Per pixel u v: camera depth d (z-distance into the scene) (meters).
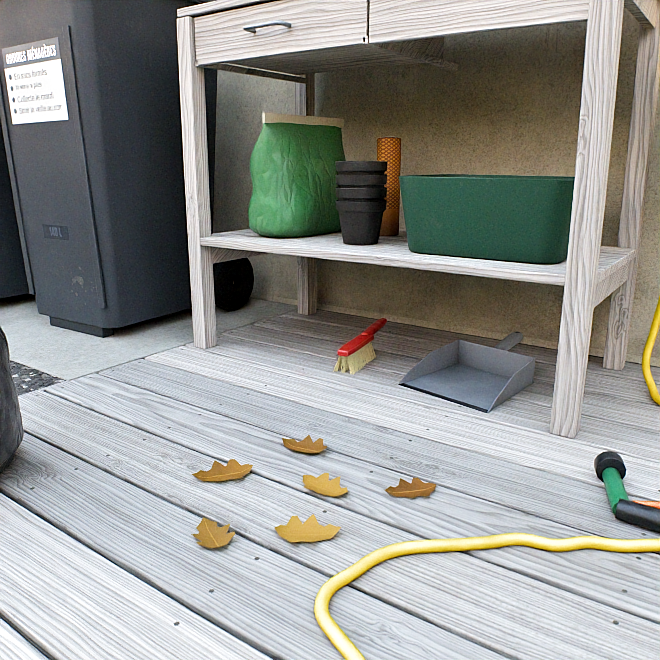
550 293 1.611
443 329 1.820
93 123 1.520
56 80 1.528
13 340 1.712
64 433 1.122
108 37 1.496
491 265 1.142
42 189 1.683
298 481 0.958
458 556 0.773
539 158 1.552
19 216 1.770
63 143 1.580
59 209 1.665
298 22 1.257
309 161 1.529
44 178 1.665
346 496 0.915
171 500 0.910
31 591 0.702
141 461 1.019
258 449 1.065
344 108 1.852
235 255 1.685
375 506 0.888
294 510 0.878
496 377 1.415
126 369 1.473
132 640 0.631
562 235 1.130
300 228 1.529
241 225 2.202
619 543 0.771
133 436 1.113
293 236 1.543
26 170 1.700
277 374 1.441
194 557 0.770
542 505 0.887
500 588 0.712
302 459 1.029
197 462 1.018
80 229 1.638
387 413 1.218
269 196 1.493
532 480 0.958
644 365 1.318
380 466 1.017
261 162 1.479
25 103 1.622
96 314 1.702
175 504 0.906
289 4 1.260
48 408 1.236
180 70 1.465
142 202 1.692
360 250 1.331
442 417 1.198
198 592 0.706
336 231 1.673
